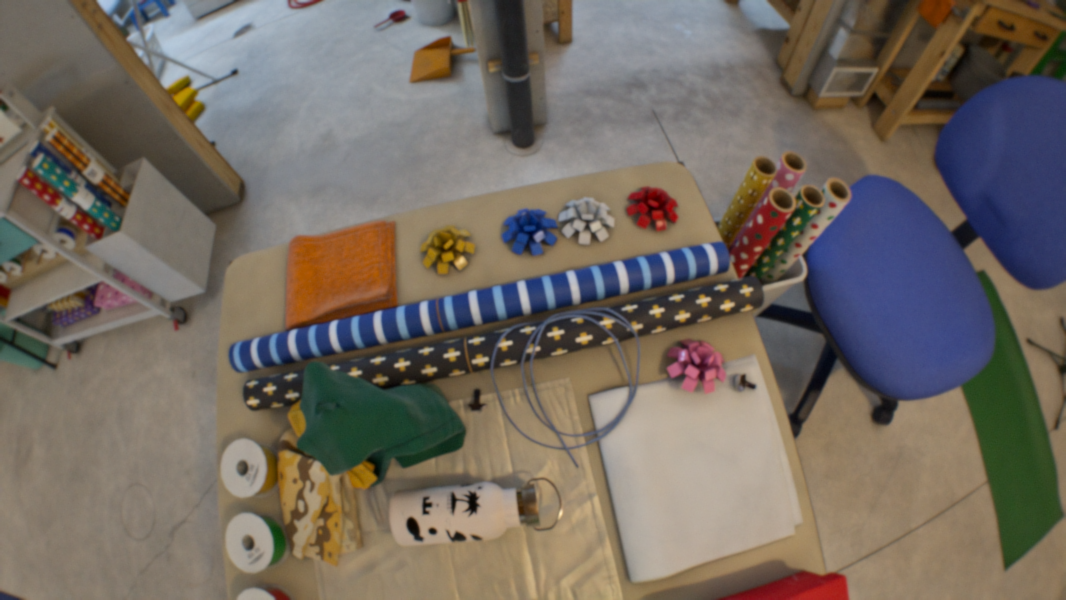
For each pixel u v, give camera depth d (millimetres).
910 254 797
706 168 1572
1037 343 1141
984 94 616
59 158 907
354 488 553
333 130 1814
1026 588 782
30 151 753
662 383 578
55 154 889
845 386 1208
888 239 812
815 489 1099
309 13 2313
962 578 880
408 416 480
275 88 2011
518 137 1600
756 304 577
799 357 1263
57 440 1325
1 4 569
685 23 1957
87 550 1131
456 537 469
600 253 664
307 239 695
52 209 883
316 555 513
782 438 532
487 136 1708
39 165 717
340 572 507
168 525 1182
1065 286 1210
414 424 480
